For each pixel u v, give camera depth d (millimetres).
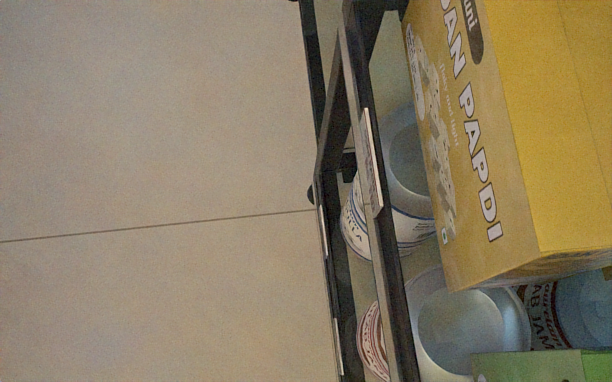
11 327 812
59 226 854
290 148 898
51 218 857
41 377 794
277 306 828
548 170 215
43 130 896
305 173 886
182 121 906
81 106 909
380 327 502
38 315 817
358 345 648
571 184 213
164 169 883
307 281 839
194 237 854
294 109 917
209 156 891
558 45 230
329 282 709
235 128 905
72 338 809
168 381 796
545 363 223
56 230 852
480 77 244
